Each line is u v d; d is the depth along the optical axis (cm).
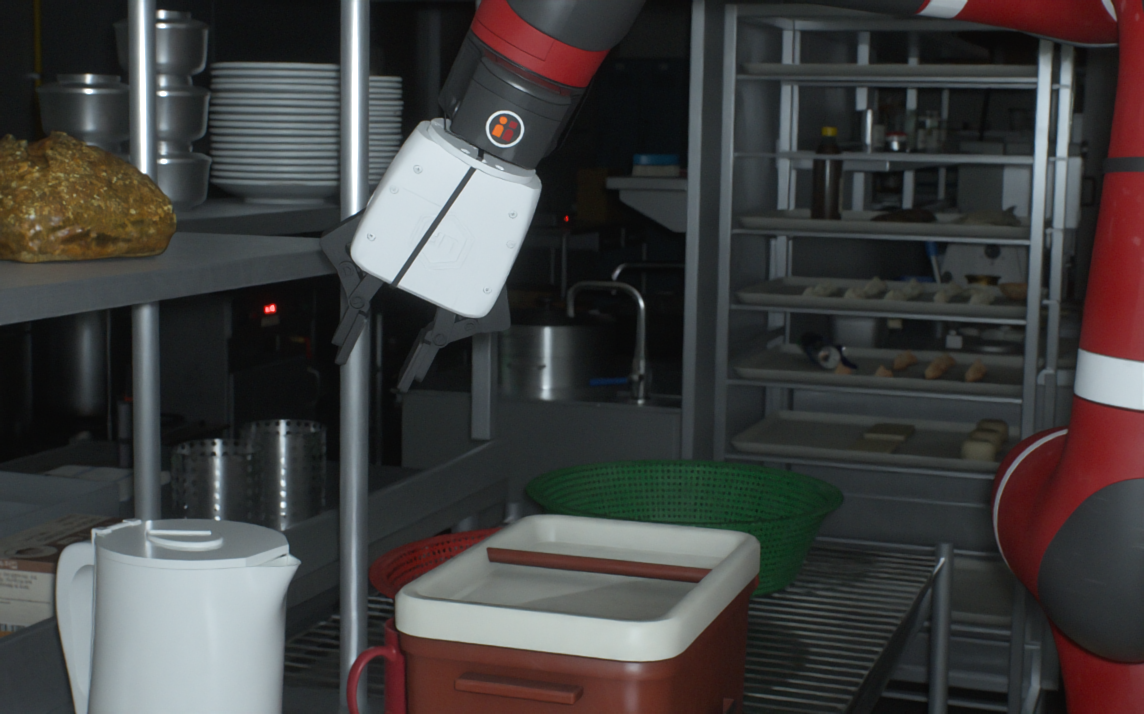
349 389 155.9
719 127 366.6
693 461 248.4
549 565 139.9
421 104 877.9
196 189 198.3
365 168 154.1
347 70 152.7
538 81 106.8
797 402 416.3
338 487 254.3
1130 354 112.6
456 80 110.3
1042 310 511.7
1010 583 384.9
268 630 123.8
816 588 224.1
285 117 216.7
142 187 130.4
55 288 112.1
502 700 124.9
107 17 614.3
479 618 124.0
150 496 164.4
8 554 175.9
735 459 395.4
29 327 504.2
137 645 121.8
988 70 340.9
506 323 117.8
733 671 142.4
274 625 124.3
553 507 219.5
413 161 111.6
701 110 353.2
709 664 134.1
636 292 369.2
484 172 110.7
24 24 571.8
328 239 115.2
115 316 543.5
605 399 372.5
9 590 174.5
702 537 148.5
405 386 118.1
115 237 128.4
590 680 122.6
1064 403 396.0
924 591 222.7
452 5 893.0
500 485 261.1
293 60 739.9
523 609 123.6
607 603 133.7
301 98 217.1
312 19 753.4
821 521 222.0
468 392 378.7
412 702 128.0
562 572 142.7
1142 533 113.1
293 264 141.3
